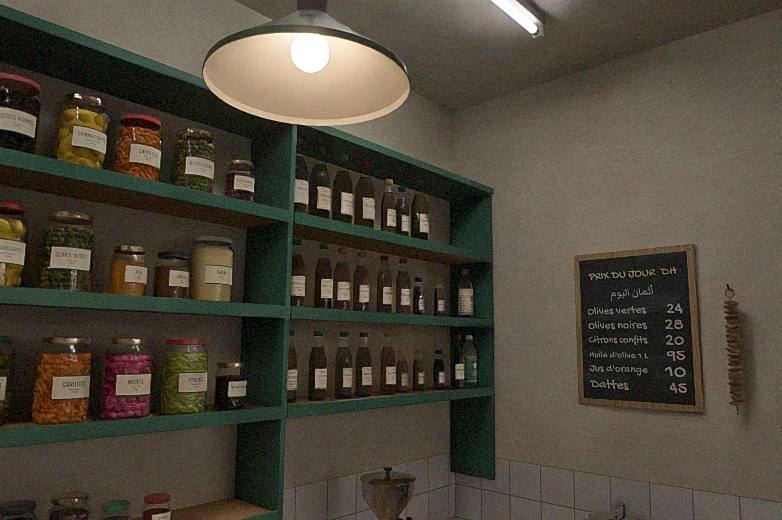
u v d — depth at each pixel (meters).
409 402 2.095
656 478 2.051
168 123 1.745
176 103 1.668
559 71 2.462
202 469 1.722
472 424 2.570
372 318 1.992
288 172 1.792
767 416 1.840
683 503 1.976
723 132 2.035
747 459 1.863
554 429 2.343
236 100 1.011
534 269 2.496
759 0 1.907
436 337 2.642
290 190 1.777
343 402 1.854
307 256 2.111
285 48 0.983
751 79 1.990
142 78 1.506
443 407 2.633
